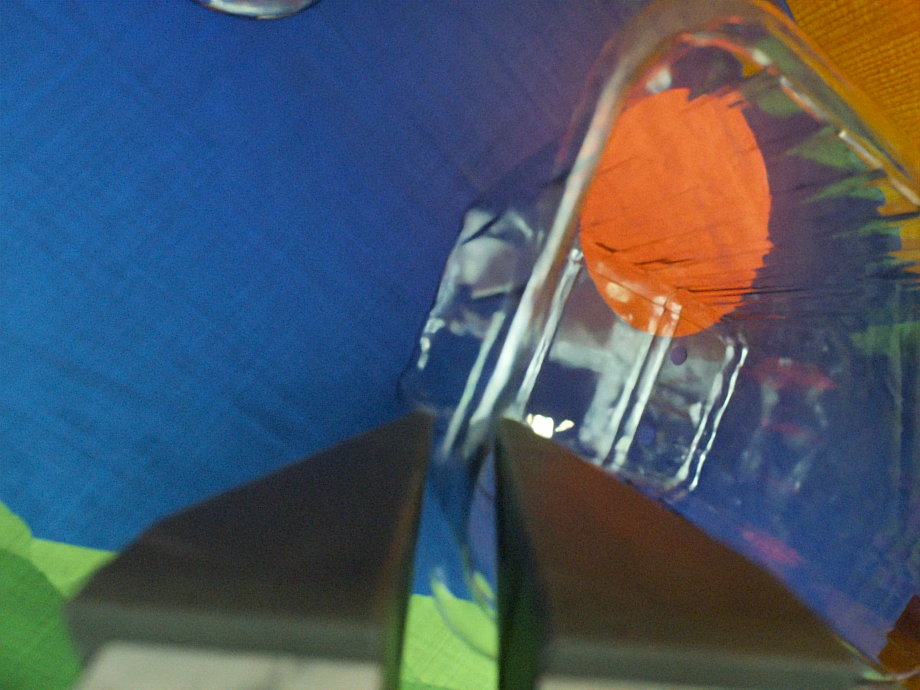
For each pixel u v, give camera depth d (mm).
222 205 145
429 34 159
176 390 147
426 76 161
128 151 134
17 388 133
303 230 154
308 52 147
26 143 126
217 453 154
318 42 148
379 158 159
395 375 171
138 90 133
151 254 140
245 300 150
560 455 77
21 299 130
